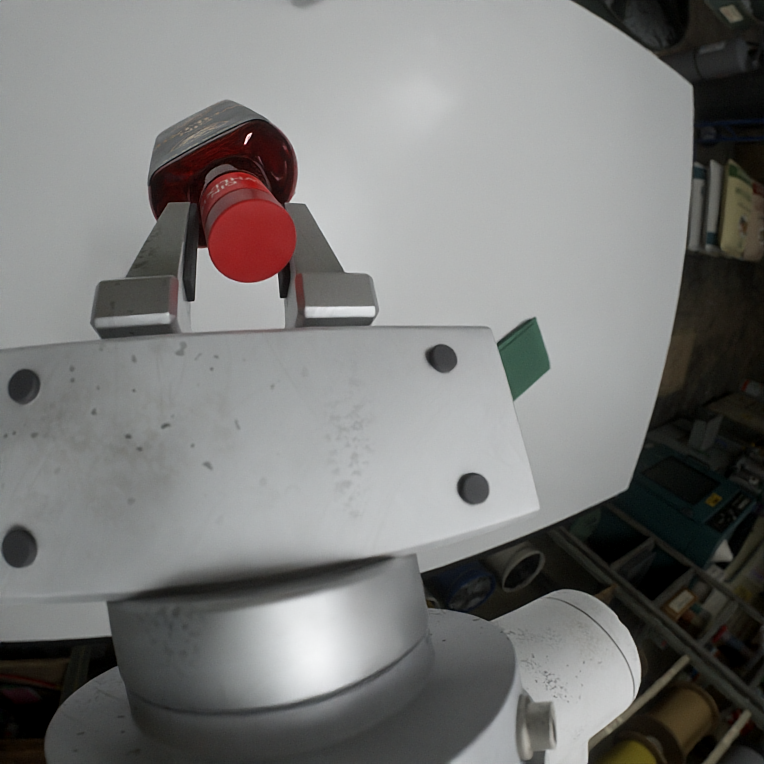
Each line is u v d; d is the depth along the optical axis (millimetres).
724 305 2768
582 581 2083
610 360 855
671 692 1086
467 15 451
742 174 1457
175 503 52
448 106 505
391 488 64
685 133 715
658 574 1812
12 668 892
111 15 291
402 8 419
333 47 415
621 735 996
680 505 1710
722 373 3193
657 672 1395
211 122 119
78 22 277
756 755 692
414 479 66
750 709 799
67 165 349
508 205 606
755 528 2196
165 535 50
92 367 54
